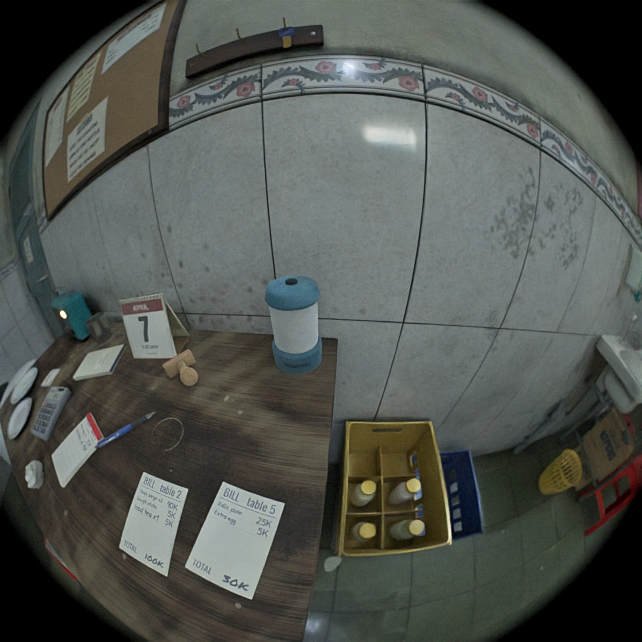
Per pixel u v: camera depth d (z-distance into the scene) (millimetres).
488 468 699
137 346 370
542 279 283
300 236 331
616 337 251
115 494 146
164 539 121
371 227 308
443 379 475
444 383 483
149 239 354
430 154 224
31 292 577
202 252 364
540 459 608
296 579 110
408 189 264
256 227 330
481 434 638
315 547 142
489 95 123
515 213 236
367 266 346
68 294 363
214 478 202
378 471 585
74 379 295
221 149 253
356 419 612
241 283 395
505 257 285
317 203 297
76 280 448
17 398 173
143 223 333
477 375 456
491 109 140
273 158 261
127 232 345
